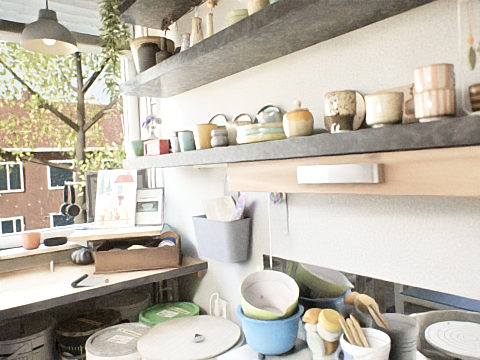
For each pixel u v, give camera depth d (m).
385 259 1.105
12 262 1.863
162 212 1.961
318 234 1.294
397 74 1.046
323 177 0.915
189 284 1.980
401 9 1.001
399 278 1.075
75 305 2.040
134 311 1.931
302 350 1.288
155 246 1.823
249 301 1.357
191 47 1.361
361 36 1.126
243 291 1.328
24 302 1.370
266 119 1.193
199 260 1.860
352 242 1.190
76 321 1.771
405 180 0.788
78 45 2.064
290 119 1.021
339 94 0.904
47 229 2.037
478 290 0.918
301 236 1.354
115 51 1.789
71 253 2.032
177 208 2.034
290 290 1.338
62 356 1.653
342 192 0.911
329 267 1.265
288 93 1.365
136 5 1.727
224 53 1.302
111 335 1.596
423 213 1.012
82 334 1.621
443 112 0.731
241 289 1.302
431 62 0.974
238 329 1.498
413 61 1.010
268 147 1.080
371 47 1.102
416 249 1.032
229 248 1.493
